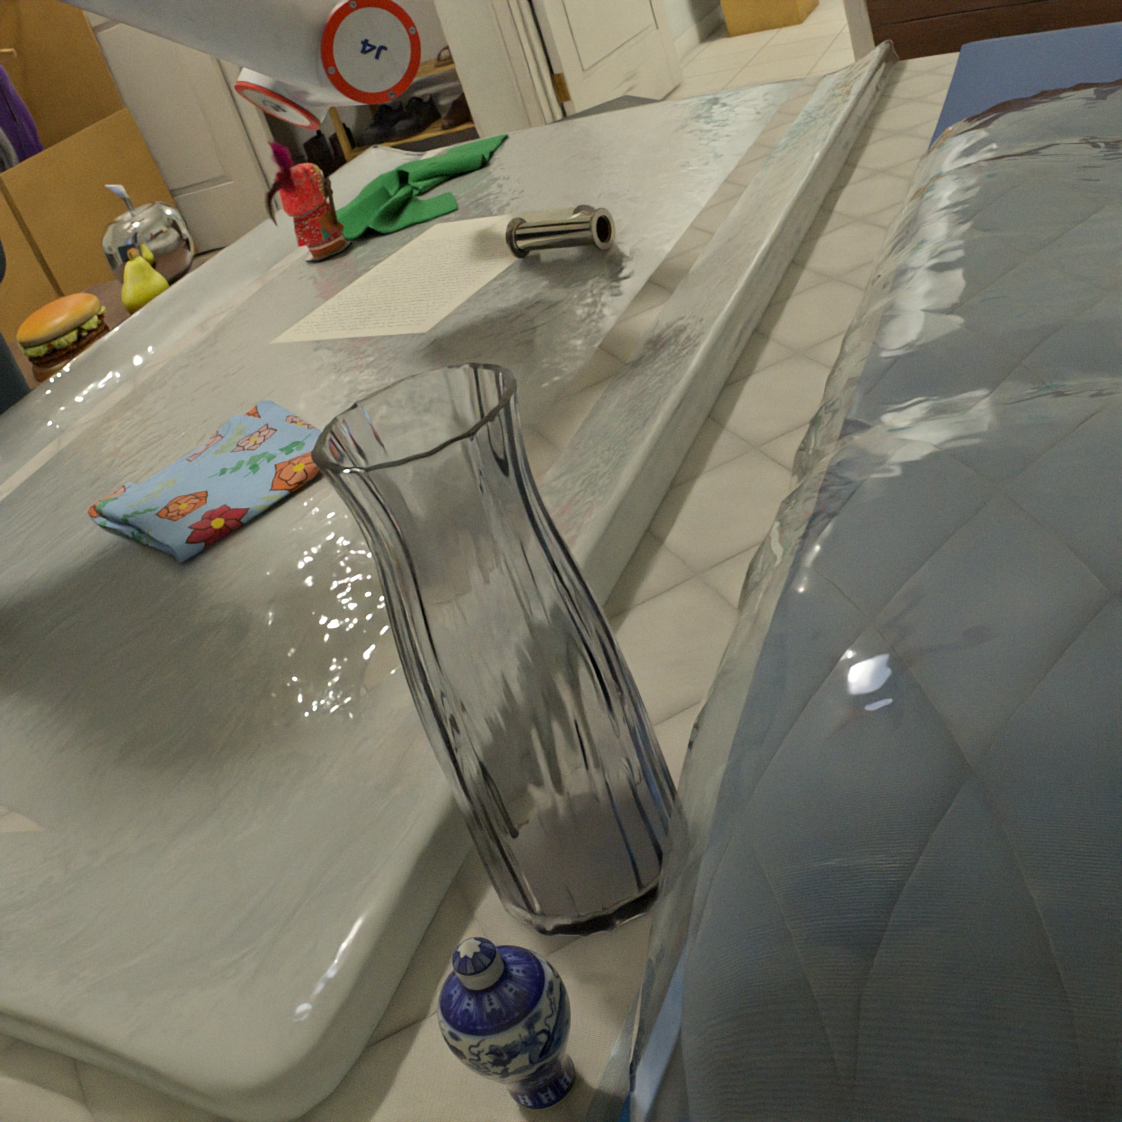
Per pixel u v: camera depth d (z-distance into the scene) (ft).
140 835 1.866
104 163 11.917
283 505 2.745
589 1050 1.297
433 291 3.727
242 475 2.873
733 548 2.045
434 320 3.486
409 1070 1.342
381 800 1.769
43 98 12.521
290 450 2.895
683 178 4.009
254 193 12.805
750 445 2.324
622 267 3.410
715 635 1.860
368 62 2.688
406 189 4.654
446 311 3.522
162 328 4.462
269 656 2.207
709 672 1.790
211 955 1.593
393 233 4.543
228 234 13.293
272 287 4.432
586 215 3.686
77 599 2.675
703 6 15.954
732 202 3.632
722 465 2.291
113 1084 1.440
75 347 5.086
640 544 2.144
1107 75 3.699
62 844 1.906
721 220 3.514
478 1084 1.299
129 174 12.220
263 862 1.727
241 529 2.707
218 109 12.285
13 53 11.067
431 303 3.630
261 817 1.817
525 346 3.112
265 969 1.543
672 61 13.339
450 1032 1.153
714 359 2.702
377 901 1.593
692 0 15.566
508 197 4.476
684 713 1.730
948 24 7.755
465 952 1.135
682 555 2.074
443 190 4.903
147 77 12.354
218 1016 1.494
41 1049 1.523
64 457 3.556
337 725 1.961
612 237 3.566
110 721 2.185
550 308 3.297
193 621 2.411
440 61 12.812
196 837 1.821
